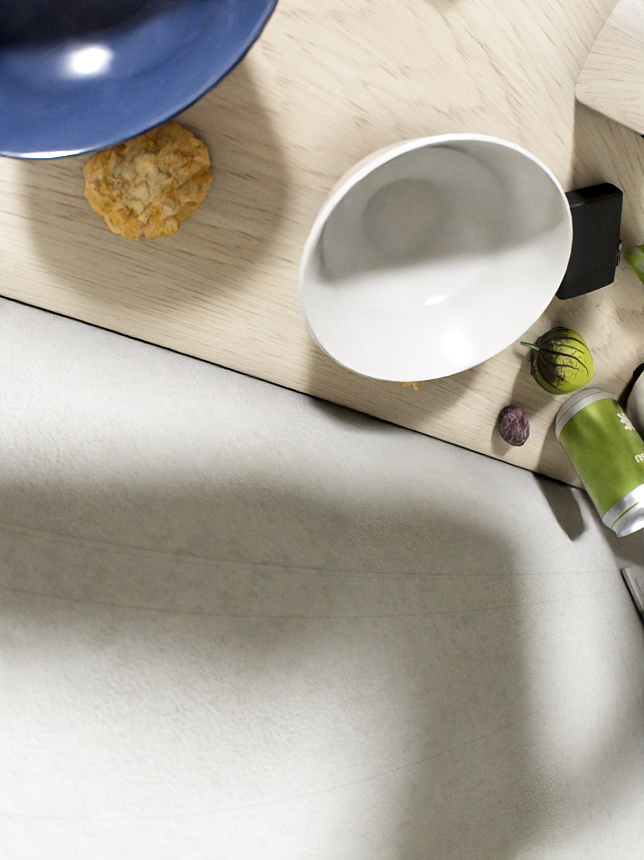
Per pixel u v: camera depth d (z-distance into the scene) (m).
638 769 0.259
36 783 0.093
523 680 0.257
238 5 0.101
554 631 0.315
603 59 0.152
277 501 0.240
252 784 0.135
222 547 0.201
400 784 0.165
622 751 0.264
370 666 0.203
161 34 0.119
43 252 0.191
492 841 0.160
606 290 0.294
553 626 0.319
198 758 0.132
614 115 0.160
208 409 0.252
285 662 0.181
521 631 0.290
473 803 0.174
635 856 0.185
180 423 0.233
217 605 0.181
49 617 0.135
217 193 0.196
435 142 0.136
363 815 0.146
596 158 0.211
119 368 0.230
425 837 0.149
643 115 0.142
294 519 0.238
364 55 0.157
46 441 0.177
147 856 0.095
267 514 0.230
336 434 0.309
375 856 0.133
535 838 0.171
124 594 0.159
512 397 0.365
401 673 0.211
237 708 0.154
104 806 0.101
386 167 0.182
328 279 0.207
